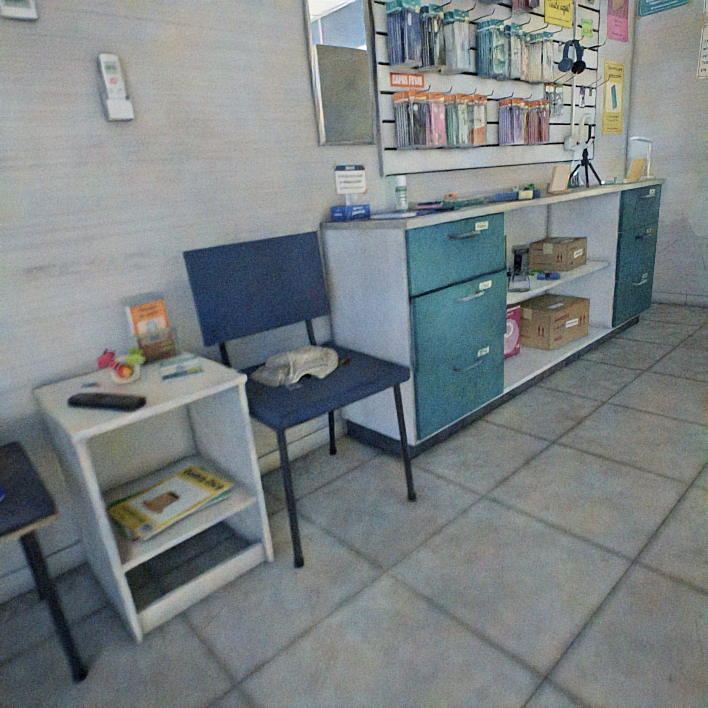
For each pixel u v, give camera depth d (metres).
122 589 1.132
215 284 1.477
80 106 1.274
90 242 1.346
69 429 1.021
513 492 1.611
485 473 1.729
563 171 2.293
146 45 1.350
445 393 1.828
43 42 1.198
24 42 1.173
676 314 3.254
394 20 1.816
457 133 2.092
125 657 1.149
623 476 1.634
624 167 3.478
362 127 1.868
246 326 1.548
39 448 1.352
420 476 1.750
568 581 1.241
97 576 1.397
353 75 1.799
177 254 1.510
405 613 1.197
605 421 1.994
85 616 1.279
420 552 1.391
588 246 2.751
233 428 1.335
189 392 1.158
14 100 1.181
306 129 1.730
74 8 1.226
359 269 1.746
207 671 1.096
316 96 1.714
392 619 1.184
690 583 1.195
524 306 2.638
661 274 3.514
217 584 1.327
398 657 1.086
